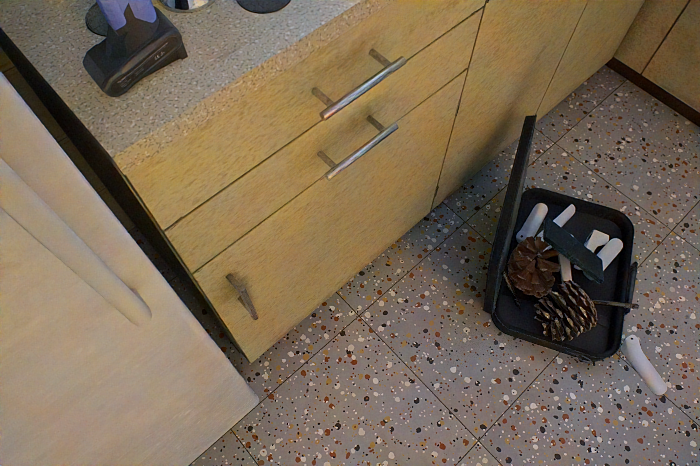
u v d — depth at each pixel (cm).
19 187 28.4
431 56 81.3
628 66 170.6
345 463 120.3
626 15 142.7
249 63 55.1
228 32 57.2
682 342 133.5
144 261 48.7
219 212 69.6
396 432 123.4
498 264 106.5
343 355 131.6
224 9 58.8
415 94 86.3
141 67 52.1
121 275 47.3
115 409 64.7
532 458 121.0
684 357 131.8
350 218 103.0
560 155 159.8
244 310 97.2
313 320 135.7
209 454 121.0
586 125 165.0
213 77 54.2
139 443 77.9
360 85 65.6
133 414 69.4
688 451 121.8
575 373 129.9
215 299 85.9
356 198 98.4
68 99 52.8
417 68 80.8
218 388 85.9
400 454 121.2
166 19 52.5
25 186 29.0
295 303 113.9
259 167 69.0
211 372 78.9
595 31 132.7
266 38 56.8
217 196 66.8
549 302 124.9
